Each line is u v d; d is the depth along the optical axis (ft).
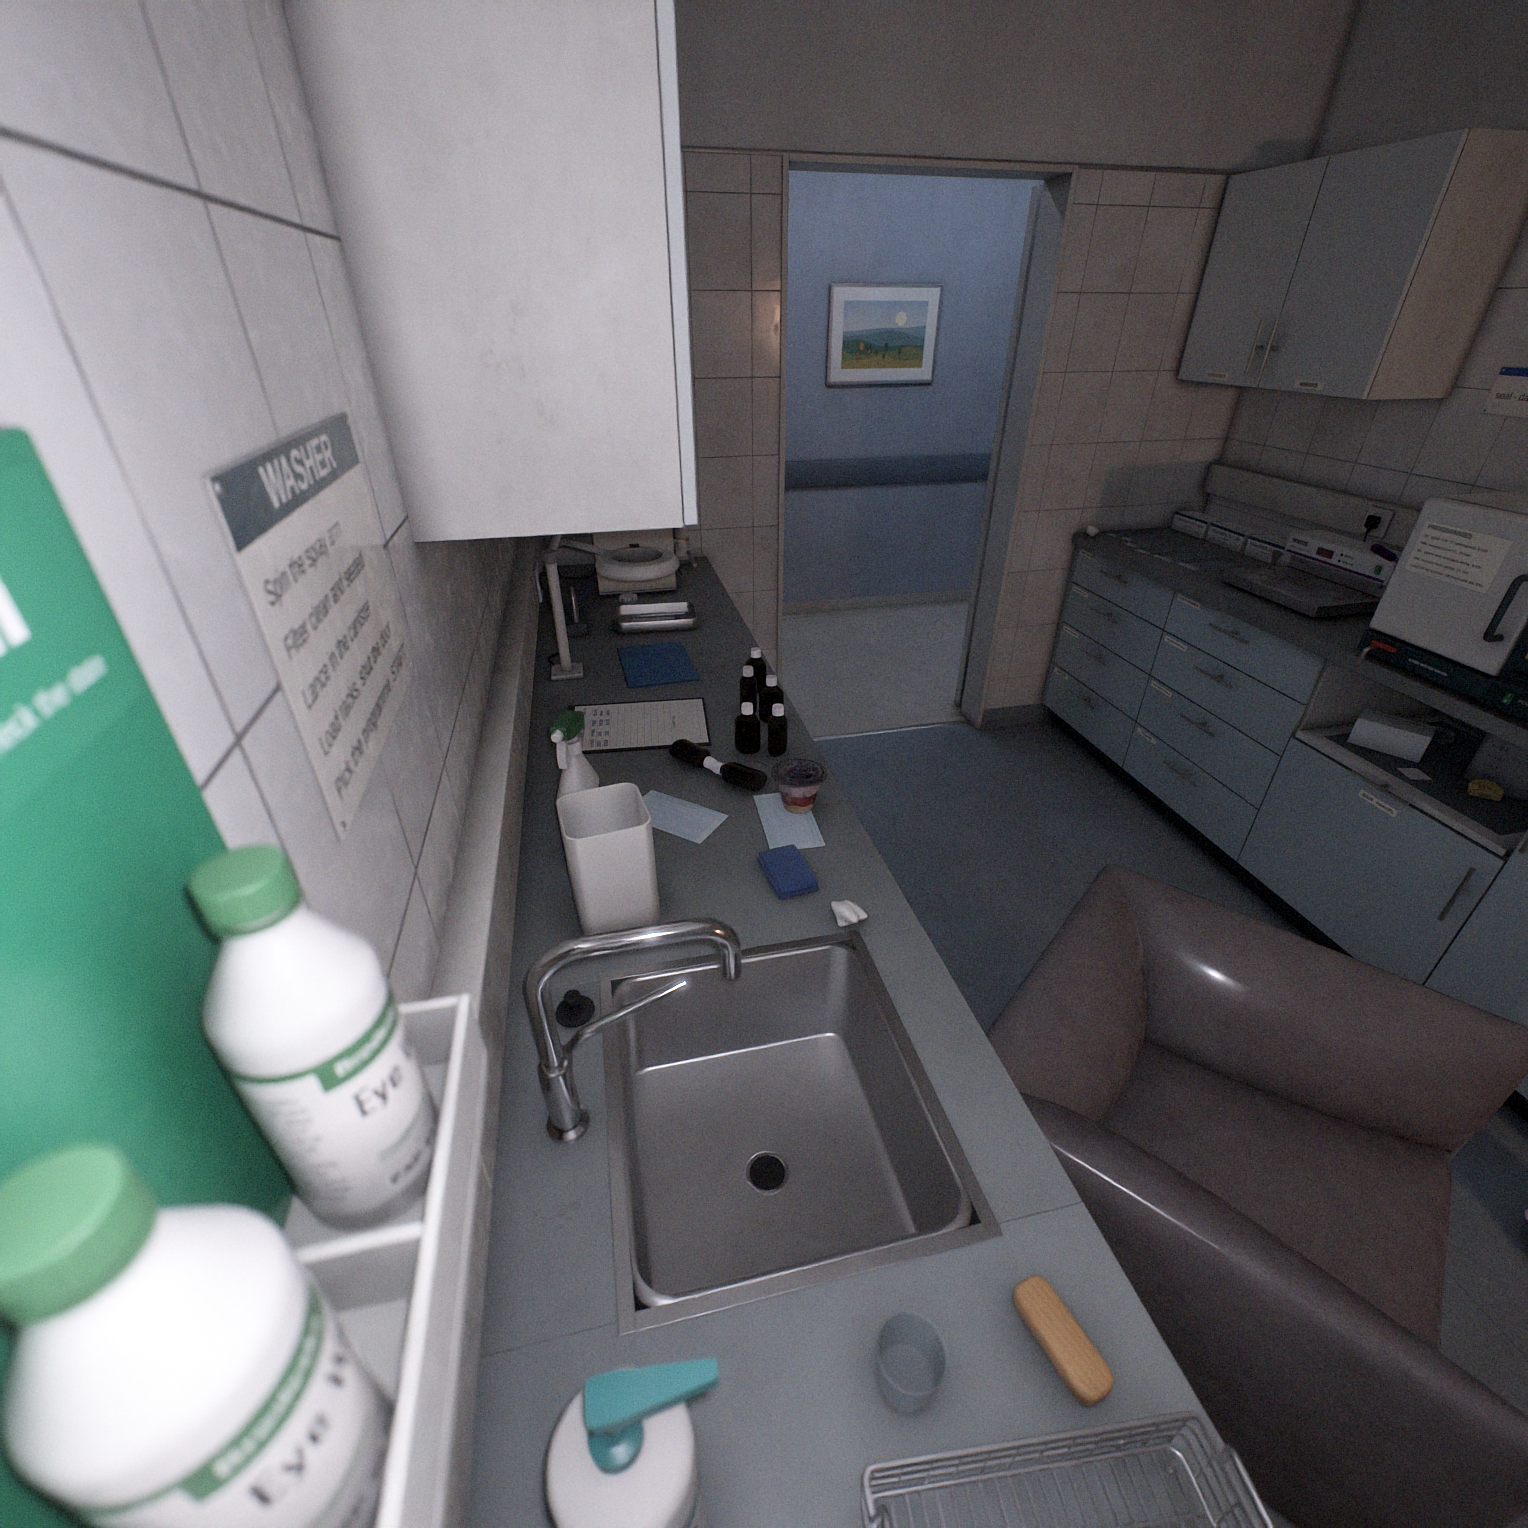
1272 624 7.351
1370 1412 2.762
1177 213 8.425
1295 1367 2.896
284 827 1.422
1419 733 6.715
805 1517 1.877
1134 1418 2.046
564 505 2.802
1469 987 6.052
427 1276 0.987
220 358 1.392
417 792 2.380
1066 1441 1.881
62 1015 0.794
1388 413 7.960
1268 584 7.821
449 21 2.082
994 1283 2.329
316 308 1.968
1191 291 8.902
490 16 2.096
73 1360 0.588
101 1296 0.593
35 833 0.787
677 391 2.697
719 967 3.461
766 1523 1.868
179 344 1.250
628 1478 1.439
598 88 2.224
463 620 3.540
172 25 1.361
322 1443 0.765
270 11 1.890
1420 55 7.293
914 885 8.412
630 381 2.640
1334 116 8.150
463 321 2.441
